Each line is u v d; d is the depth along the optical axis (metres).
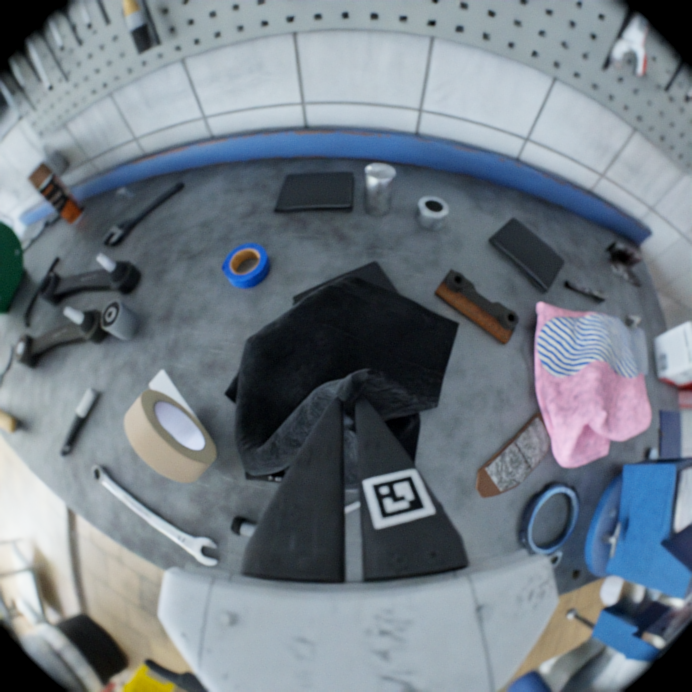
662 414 0.242
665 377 0.249
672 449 0.218
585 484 0.230
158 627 0.693
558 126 0.257
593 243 0.358
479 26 0.147
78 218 0.419
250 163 0.418
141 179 0.433
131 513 0.229
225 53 0.223
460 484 0.246
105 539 0.865
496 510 0.233
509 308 0.311
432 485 0.247
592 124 0.218
